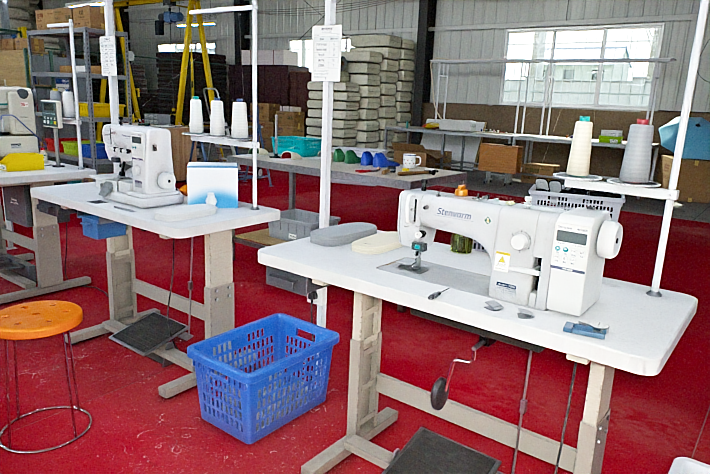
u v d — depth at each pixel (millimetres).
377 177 3435
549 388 2632
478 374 2737
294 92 12617
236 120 2475
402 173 3514
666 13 8931
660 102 9167
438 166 10316
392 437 2200
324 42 2283
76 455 2022
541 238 1430
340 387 2560
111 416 2267
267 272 1904
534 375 2752
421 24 11149
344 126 10640
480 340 1556
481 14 10725
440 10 11215
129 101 6027
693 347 3159
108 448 2067
